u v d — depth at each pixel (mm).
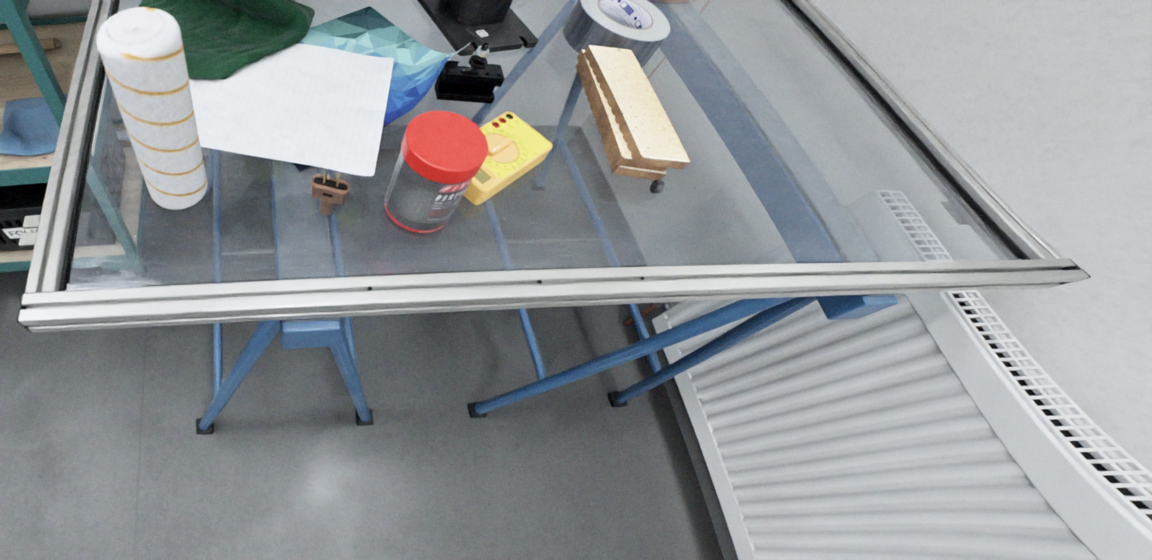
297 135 513
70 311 409
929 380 571
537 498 1075
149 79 326
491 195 473
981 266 437
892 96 566
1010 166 526
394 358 1226
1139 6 451
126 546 1034
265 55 564
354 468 1108
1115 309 465
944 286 446
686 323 674
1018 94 515
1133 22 453
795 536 771
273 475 1102
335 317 440
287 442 1134
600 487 1083
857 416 669
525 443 1130
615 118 497
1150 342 450
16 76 946
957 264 438
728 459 920
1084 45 475
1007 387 494
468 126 392
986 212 484
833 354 707
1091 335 479
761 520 841
